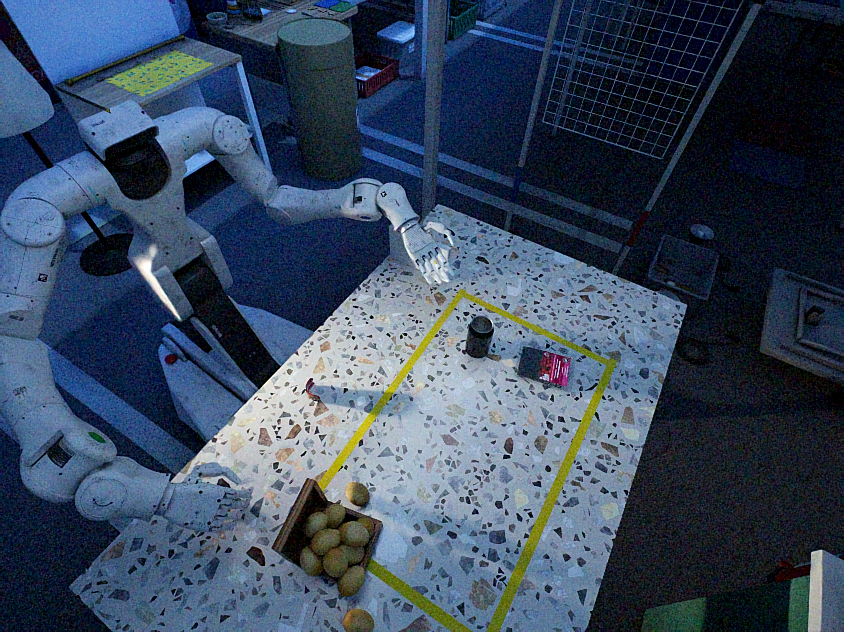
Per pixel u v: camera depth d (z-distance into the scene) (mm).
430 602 842
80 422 723
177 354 1626
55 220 855
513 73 4082
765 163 3255
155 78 2204
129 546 886
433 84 1758
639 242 2692
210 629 807
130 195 992
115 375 2023
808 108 3829
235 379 1502
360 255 2551
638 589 1560
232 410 1528
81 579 849
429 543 905
